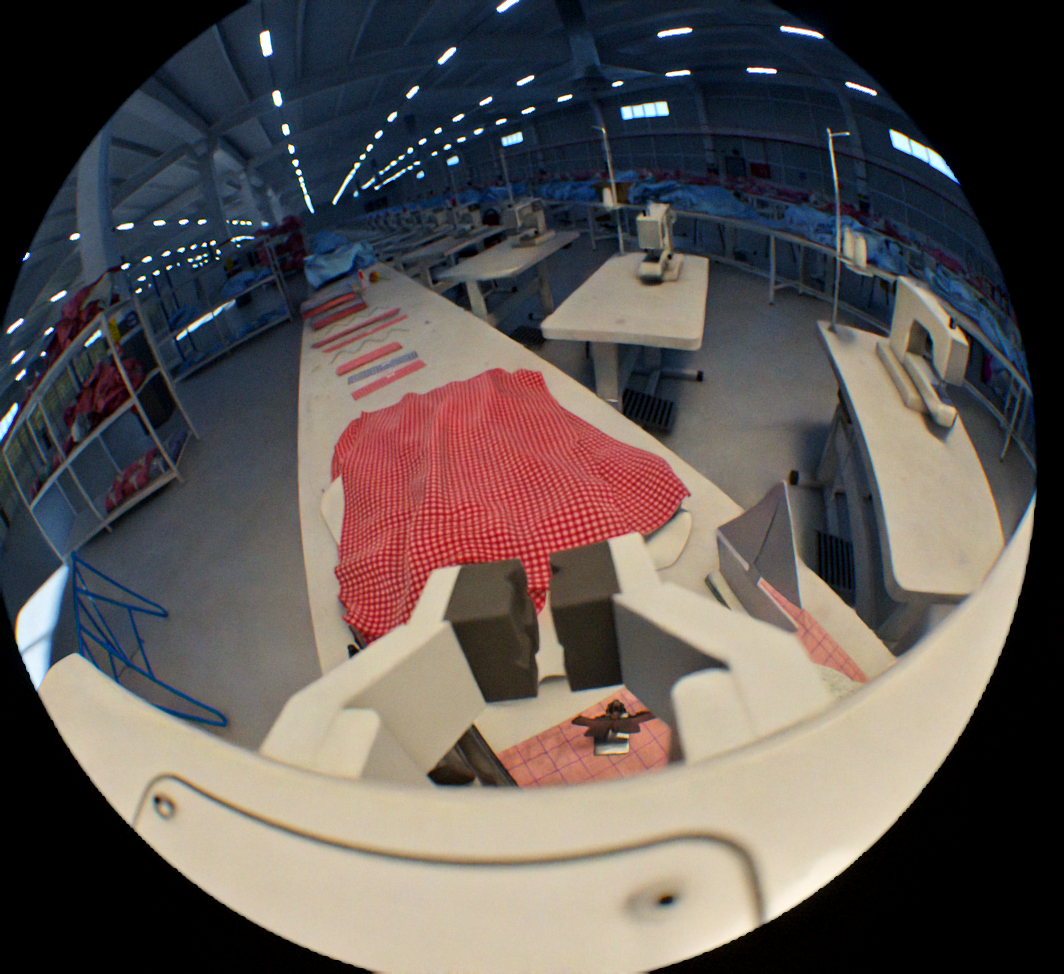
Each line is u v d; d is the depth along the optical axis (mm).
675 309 1352
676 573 585
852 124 6012
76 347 1798
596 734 395
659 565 599
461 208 3389
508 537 621
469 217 3586
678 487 638
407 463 851
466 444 877
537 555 601
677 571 587
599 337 1303
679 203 3530
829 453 1384
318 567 724
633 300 1470
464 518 672
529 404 969
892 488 564
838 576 1098
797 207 2383
